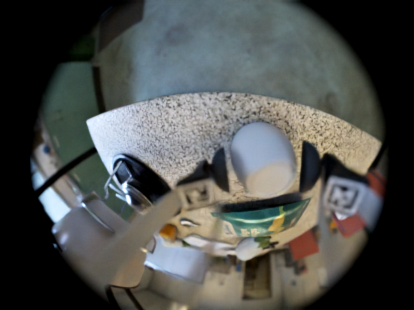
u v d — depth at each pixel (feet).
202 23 1.271
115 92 2.578
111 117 0.416
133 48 1.673
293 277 4.610
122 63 1.951
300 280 3.571
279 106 0.271
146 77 2.241
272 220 0.422
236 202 0.565
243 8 0.853
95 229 0.216
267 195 0.236
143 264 0.324
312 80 1.456
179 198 0.178
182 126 0.379
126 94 2.597
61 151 1.299
